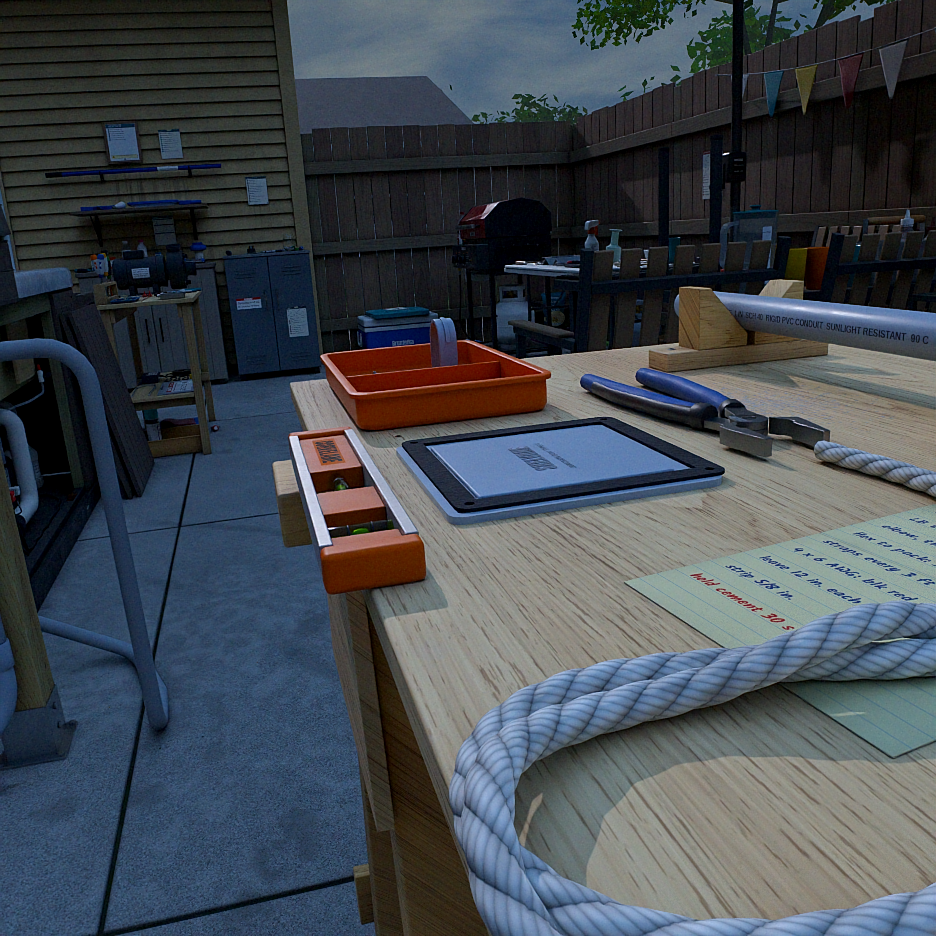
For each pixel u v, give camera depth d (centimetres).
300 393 76.9
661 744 21.8
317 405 70.7
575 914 15.2
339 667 67.4
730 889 16.8
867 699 23.0
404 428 60.1
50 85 552.9
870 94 348.6
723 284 207.7
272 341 587.5
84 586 239.2
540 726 20.2
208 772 149.9
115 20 553.0
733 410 53.1
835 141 373.4
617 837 18.6
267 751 155.3
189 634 205.1
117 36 555.9
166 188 588.7
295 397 75.5
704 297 74.6
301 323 589.5
